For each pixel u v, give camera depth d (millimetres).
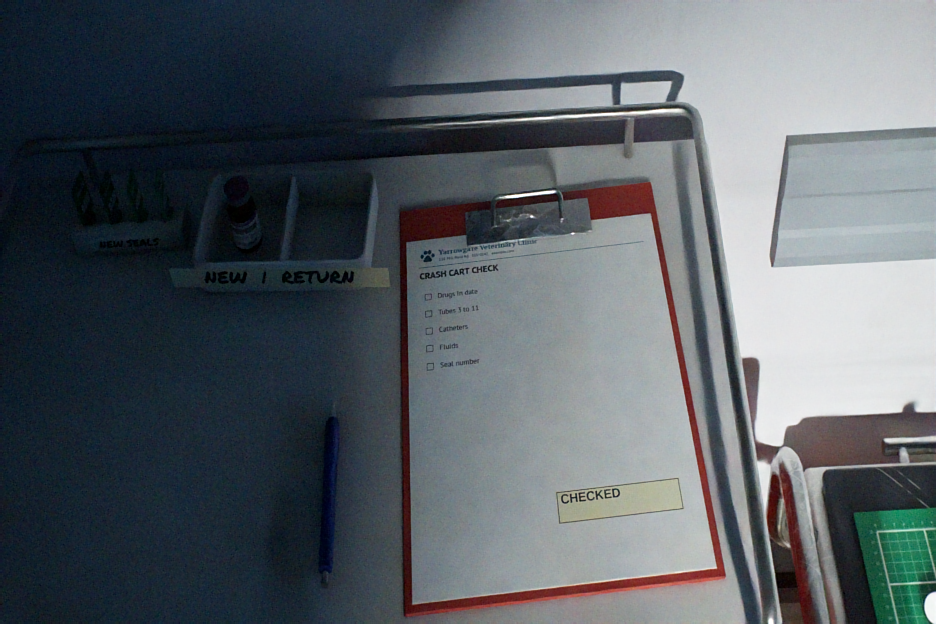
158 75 1022
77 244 968
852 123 1054
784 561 1461
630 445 825
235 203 926
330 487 813
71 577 800
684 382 856
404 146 1072
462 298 915
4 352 921
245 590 785
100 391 892
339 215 978
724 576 764
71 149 993
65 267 971
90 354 914
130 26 990
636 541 781
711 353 873
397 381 878
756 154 1076
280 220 979
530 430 839
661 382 855
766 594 708
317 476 834
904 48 1003
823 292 1190
